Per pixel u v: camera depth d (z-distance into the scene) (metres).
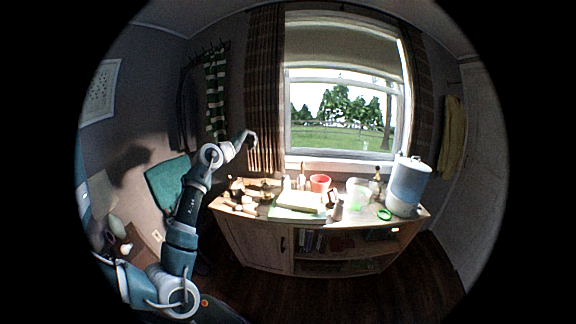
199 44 0.535
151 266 0.067
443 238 0.498
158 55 0.308
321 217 0.444
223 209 0.517
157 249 0.463
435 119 0.475
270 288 0.623
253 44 0.476
